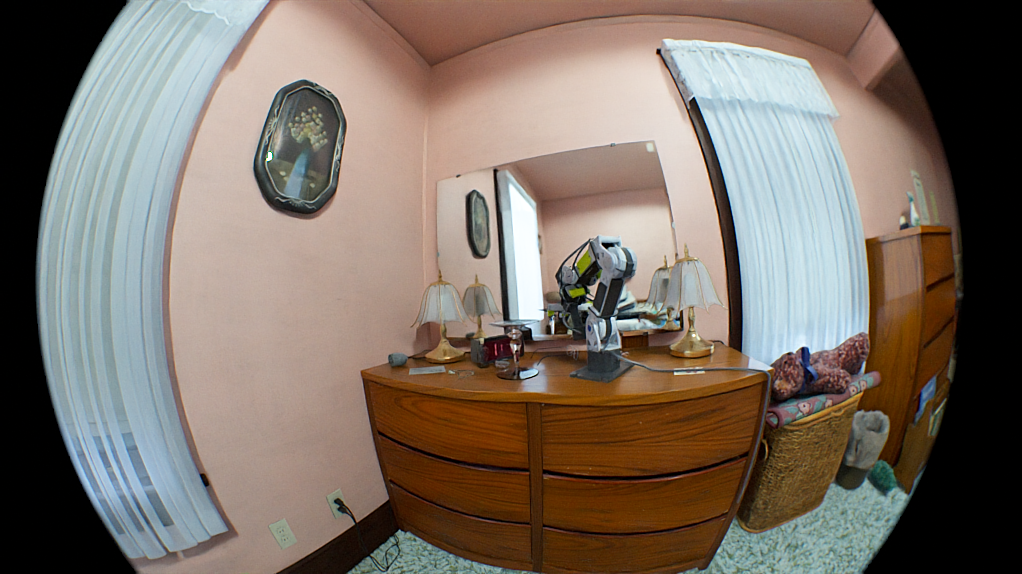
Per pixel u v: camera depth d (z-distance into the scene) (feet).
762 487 1.491
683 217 3.004
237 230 1.624
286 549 1.193
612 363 2.210
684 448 1.513
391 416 2.580
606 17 3.253
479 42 4.093
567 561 1.755
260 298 1.848
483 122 4.147
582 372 2.313
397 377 2.596
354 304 2.990
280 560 1.044
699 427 1.493
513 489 2.041
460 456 2.204
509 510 2.035
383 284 3.501
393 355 3.074
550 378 2.349
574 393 1.898
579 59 3.531
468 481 2.170
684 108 2.921
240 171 1.588
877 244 1.089
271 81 1.666
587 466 1.798
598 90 3.428
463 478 2.188
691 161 2.934
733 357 1.884
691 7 2.365
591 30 3.427
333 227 2.745
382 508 2.611
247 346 1.656
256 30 1.201
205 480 0.794
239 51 1.139
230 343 1.494
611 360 2.203
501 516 2.052
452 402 2.244
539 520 1.946
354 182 3.047
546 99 3.745
